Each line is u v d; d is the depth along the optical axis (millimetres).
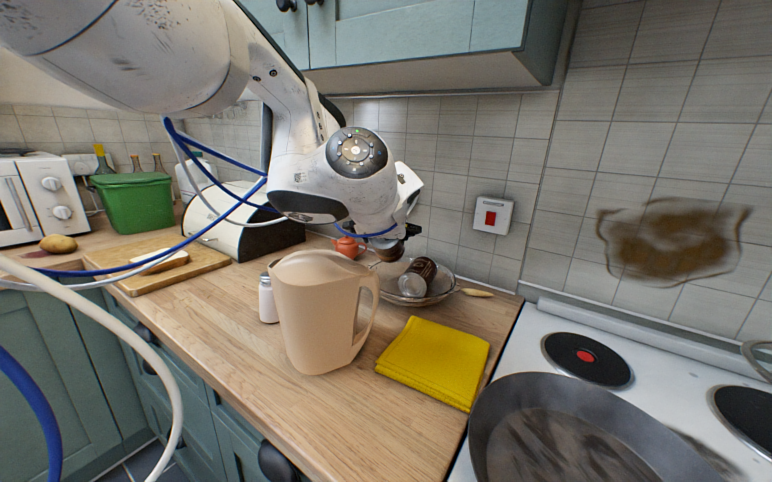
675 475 354
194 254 892
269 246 967
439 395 464
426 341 575
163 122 264
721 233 542
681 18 499
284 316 466
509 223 742
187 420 815
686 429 441
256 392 465
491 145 723
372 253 1016
